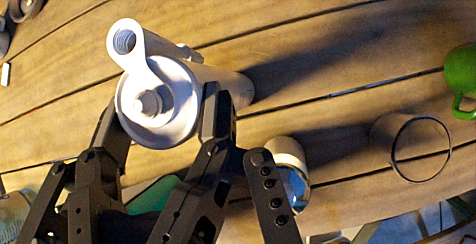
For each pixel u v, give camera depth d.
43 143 0.435
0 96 0.453
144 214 0.096
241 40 0.349
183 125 0.129
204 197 0.091
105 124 0.130
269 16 0.339
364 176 0.341
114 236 0.090
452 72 0.279
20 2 0.411
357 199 0.344
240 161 0.107
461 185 0.312
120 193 0.127
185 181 0.099
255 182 0.094
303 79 0.340
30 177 0.457
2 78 0.436
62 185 0.112
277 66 0.344
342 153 0.342
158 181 0.335
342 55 0.328
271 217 0.085
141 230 0.091
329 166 0.347
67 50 0.402
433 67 0.305
